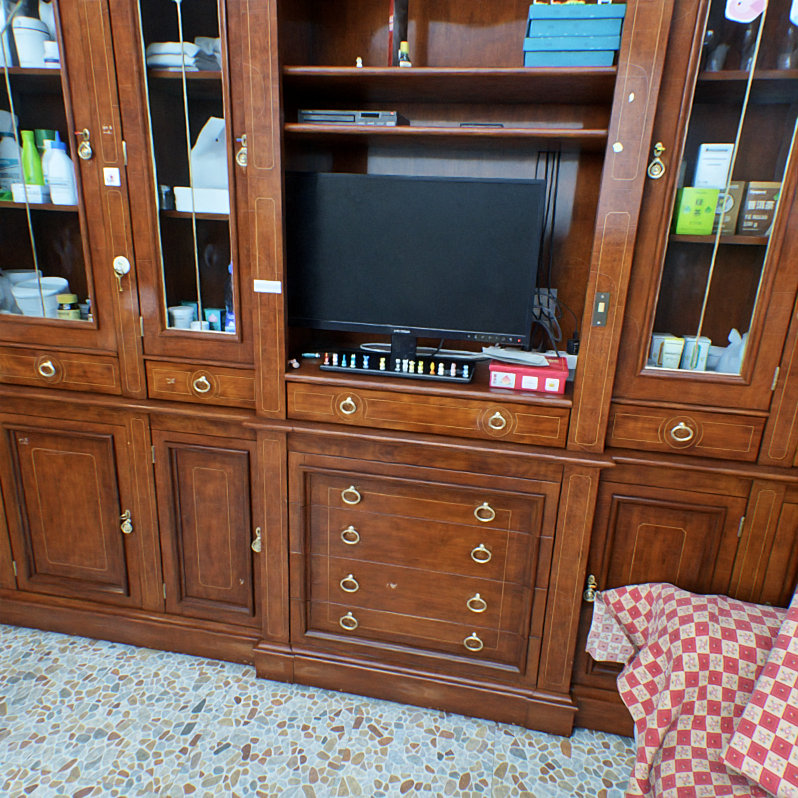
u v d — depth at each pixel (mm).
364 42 1810
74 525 2046
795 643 1249
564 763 1740
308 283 1756
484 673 1838
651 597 1567
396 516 1750
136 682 1963
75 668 2013
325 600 1882
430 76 1437
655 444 1587
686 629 1369
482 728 1840
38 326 1846
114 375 1844
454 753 1754
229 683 1969
